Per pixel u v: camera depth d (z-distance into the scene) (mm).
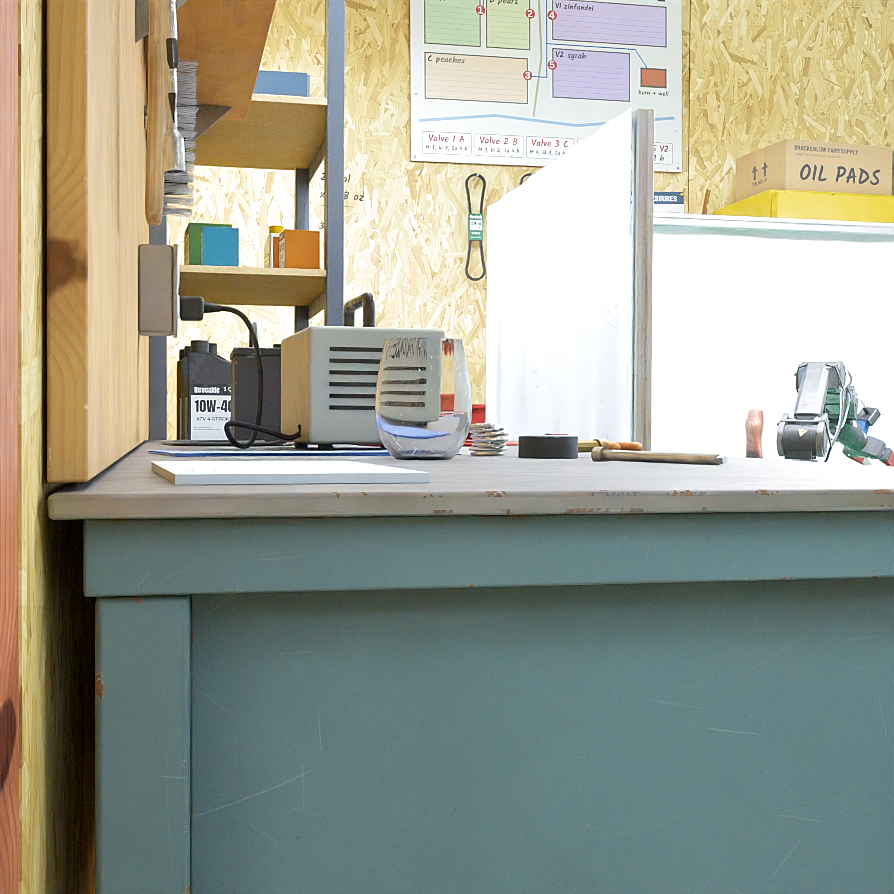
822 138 4219
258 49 1868
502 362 2975
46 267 606
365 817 657
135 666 595
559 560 636
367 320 1532
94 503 570
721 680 701
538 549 633
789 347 3320
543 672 677
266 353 2030
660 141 4079
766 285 3304
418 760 663
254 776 643
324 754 651
